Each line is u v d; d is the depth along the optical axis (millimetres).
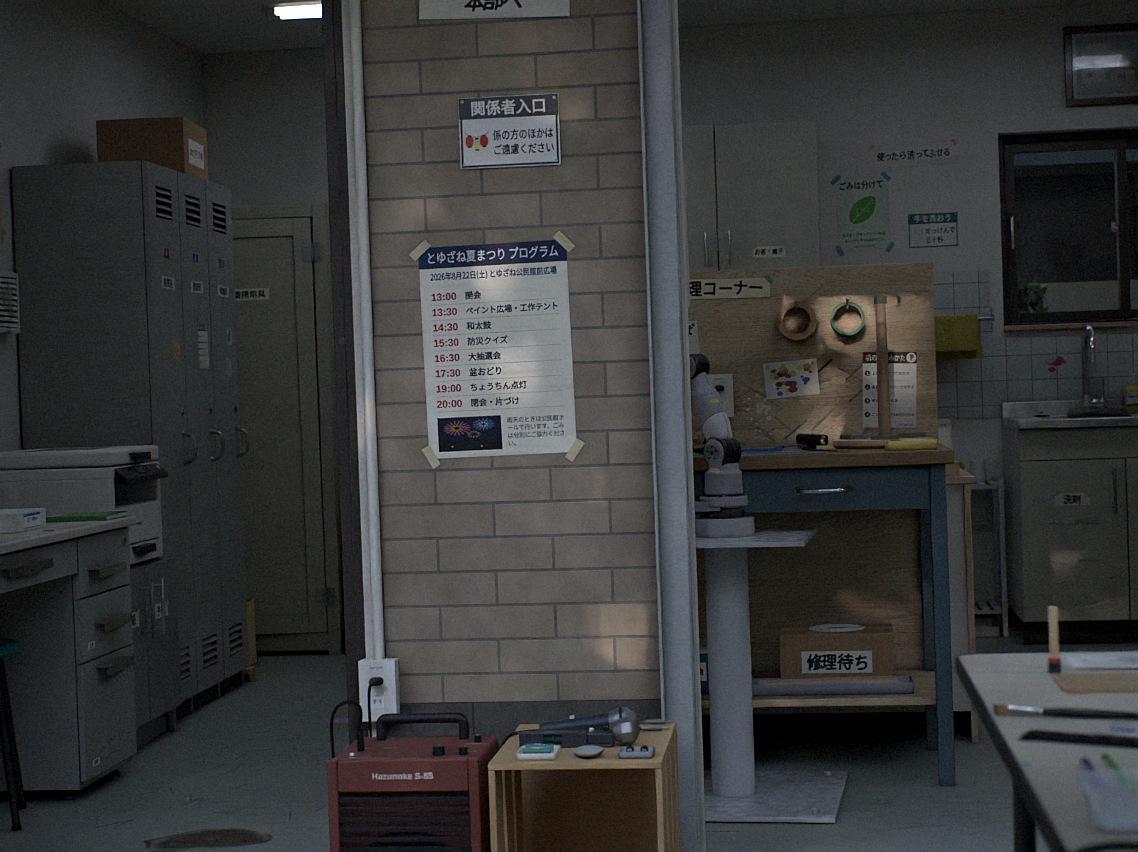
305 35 7833
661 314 3698
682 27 7934
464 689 3850
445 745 3594
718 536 4731
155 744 5845
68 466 5571
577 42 3793
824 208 7884
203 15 7349
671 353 3698
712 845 4333
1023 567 7249
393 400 3853
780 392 5396
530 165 3806
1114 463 7201
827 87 7871
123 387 6097
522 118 3805
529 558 3828
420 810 3473
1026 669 2218
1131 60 7719
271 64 8141
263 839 4545
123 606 5358
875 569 5377
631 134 3785
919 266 5344
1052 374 7787
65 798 5073
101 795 5118
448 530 3846
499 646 3840
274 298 7685
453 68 3823
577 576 3818
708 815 4569
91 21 6899
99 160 6554
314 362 7680
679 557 3705
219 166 8178
